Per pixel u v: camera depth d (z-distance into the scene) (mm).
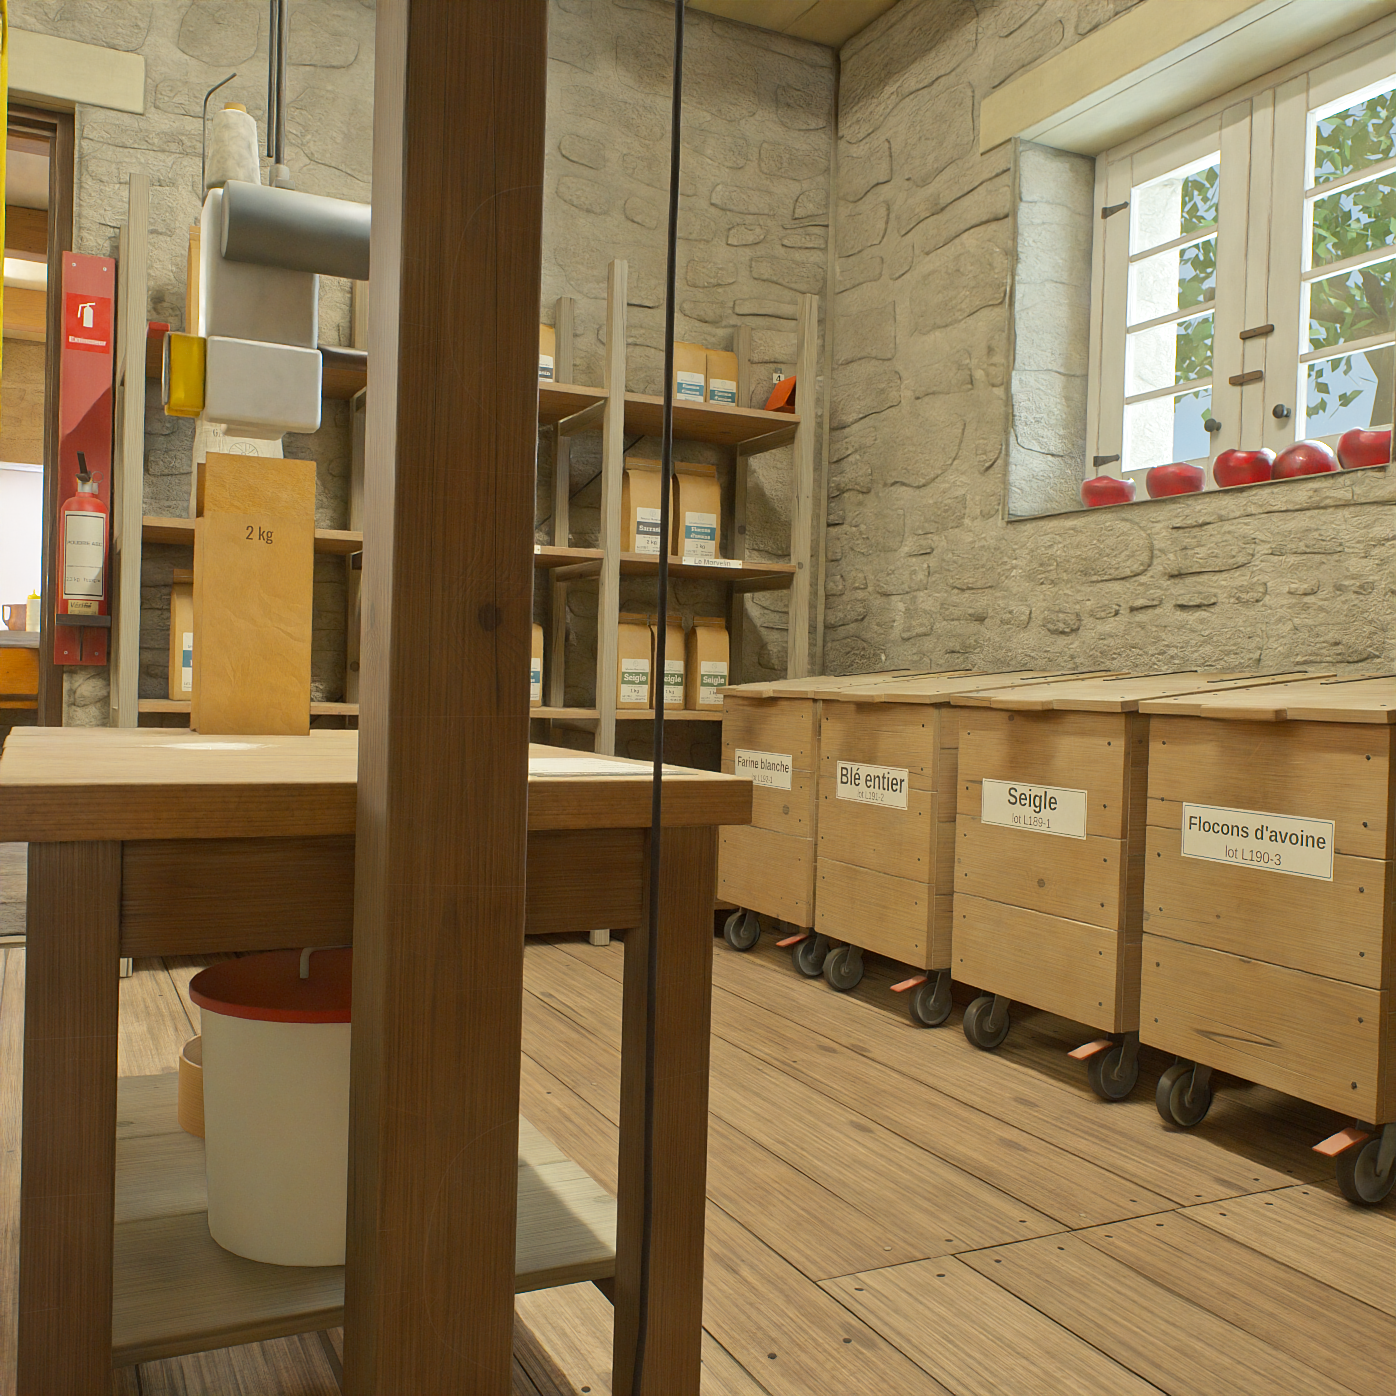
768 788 3311
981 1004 2594
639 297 3998
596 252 3939
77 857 924
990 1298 1543
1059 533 3307
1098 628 3187
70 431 3310
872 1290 1554
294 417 1641
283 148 1672
